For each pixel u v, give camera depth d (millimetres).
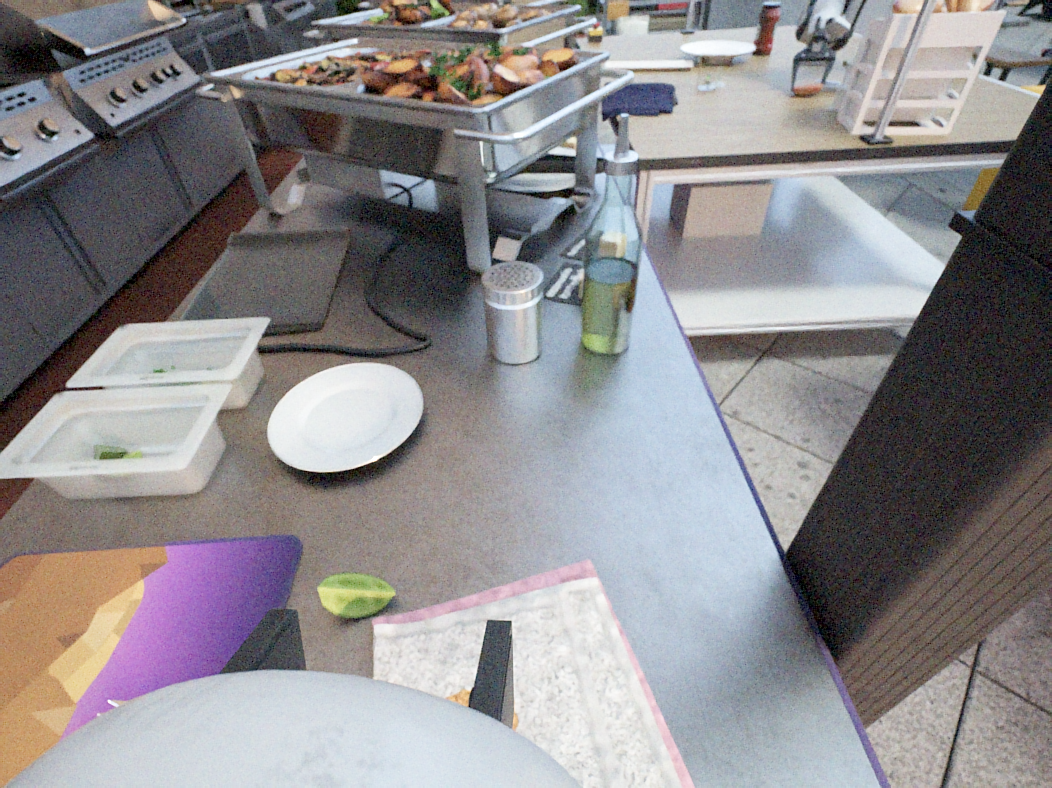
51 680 373
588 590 395
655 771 310
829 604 370
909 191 2992
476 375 605
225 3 3819
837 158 1390
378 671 346
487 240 714
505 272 582
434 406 570
